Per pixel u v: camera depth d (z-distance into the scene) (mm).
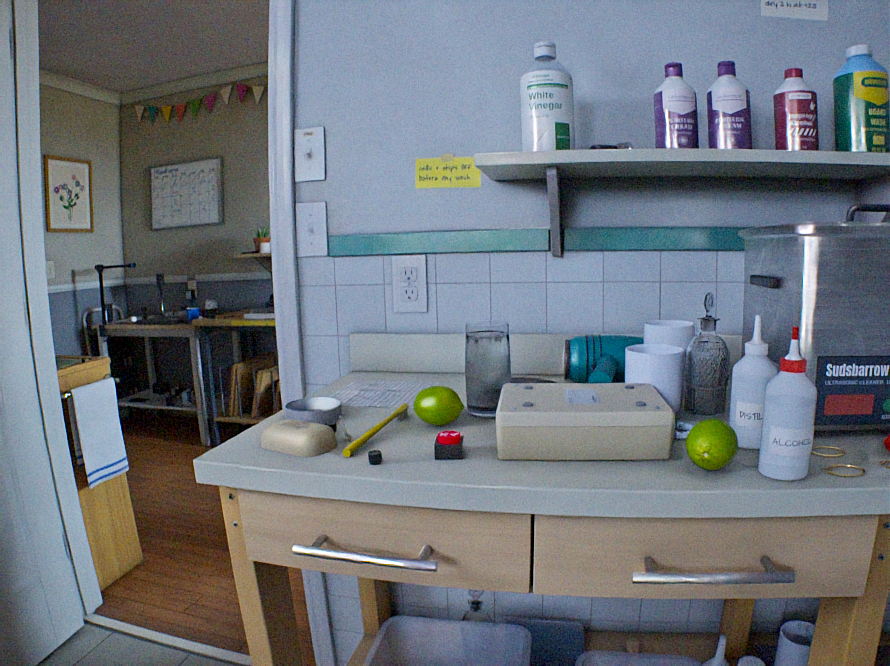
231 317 3191
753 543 548
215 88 3535
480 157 882
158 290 3836
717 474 579
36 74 1405
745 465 597
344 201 1148
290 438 686
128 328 3287
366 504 630
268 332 3693
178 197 3692
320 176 1144
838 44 911
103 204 3640
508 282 1104
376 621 1168
